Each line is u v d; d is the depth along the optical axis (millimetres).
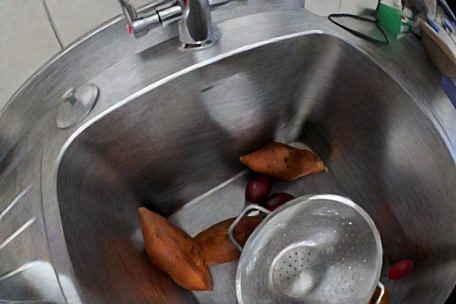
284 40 229
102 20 185
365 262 234
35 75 152
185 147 286
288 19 258
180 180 340
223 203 411
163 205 371
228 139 327
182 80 204
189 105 234
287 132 425
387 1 399
